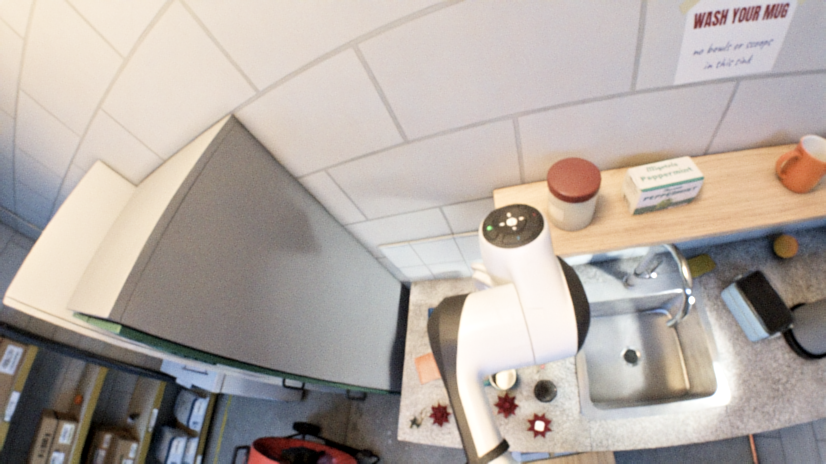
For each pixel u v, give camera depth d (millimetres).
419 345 1003
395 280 1149
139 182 725
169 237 375
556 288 250
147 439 1616
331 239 789
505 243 267
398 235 877
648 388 735
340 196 732
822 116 290
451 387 261
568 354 248
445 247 894
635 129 452
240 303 486
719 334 597
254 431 2041
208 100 480
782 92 294
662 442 541
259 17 349
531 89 427
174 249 381
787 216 322
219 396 2402
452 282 1087
